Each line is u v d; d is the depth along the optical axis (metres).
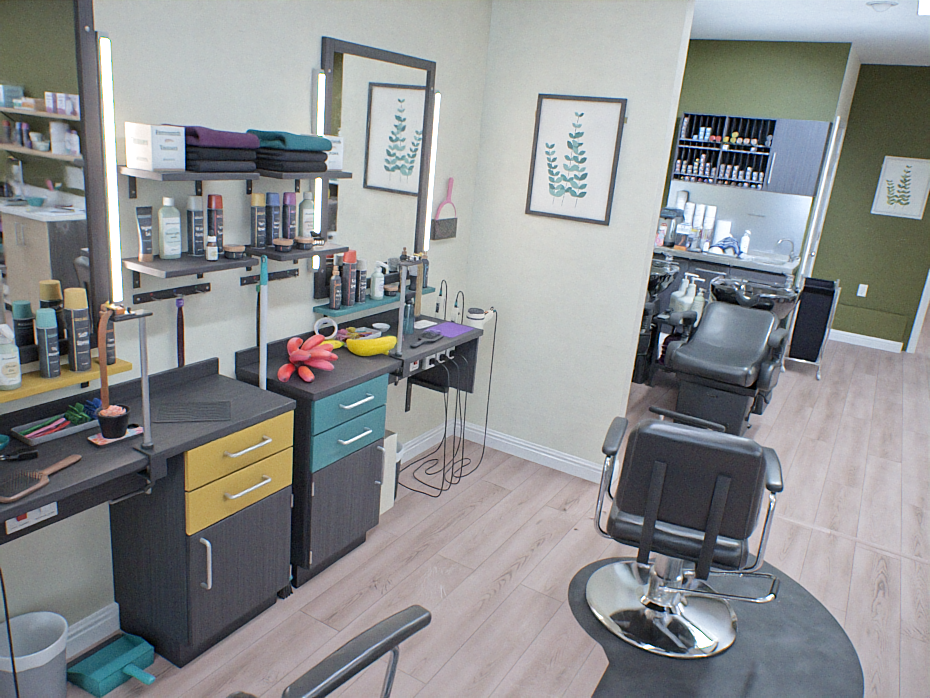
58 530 2.228
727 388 4.555
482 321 3.587
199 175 2.109
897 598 3.115
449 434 4.310
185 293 2.424
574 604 2.854
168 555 2.243
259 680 2.334
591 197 3.593
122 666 2.255
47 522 1.921
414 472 3.818
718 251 6.446
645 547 2.465
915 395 5.970
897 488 4.192
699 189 6.770
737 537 2.379
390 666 1.561
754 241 6.614
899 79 6.947
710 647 2.638
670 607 2.792
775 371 4.479
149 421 1.975
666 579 2.782
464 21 3.487
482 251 3.991
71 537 2.273
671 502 2.407
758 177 6.251
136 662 2.296
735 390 4.531
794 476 4.220
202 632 2.309
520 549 3.211
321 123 2.761
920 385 6.264
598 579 2.976
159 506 2.213
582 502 3.680
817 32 5.616
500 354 4.068
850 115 7.215
